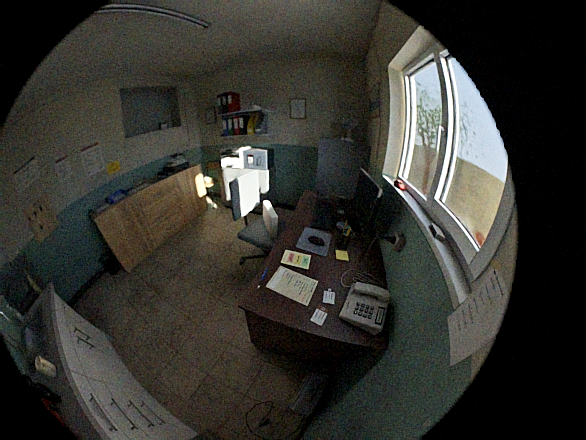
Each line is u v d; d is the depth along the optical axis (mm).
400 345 275
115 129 1280
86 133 924
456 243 197
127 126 1572
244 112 1892
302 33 634
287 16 381
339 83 1186
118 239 1463
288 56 1198
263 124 1918
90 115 848
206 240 2182
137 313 1230
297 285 673
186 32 543
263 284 696
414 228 437
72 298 1085
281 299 625
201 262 1840
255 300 631
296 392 638
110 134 1248
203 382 777
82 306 1118
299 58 1164
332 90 1303
